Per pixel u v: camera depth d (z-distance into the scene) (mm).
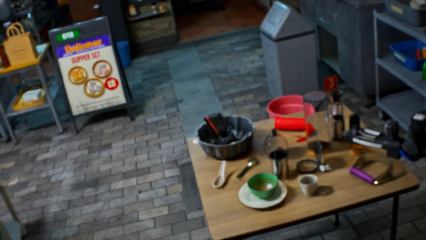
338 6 3553
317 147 1779
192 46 5824
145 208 3004
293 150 1926
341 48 3727
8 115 4091
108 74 4090
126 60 5543
